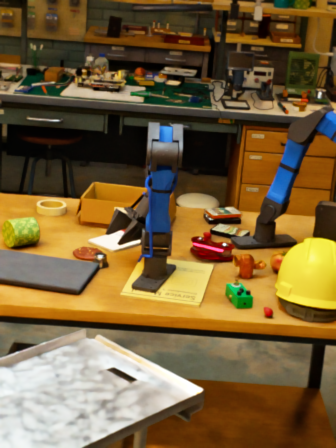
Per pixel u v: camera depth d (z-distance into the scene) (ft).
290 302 8.289
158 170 8.242
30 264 8.772
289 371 13.111
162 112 15.050
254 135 15.247
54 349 6.598
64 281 8.462
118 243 8.901
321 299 8.173
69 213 10.392
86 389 6.116
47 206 10.514
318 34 22.819
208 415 10.497
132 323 8.128
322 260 8.222
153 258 8.643
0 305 8.080
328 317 8.333
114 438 5.567
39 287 8.397
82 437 5.592
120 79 15.683
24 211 10.341
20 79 15.987
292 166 9.503
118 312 8.100
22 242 9.264
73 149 17.656
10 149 17.660
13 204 10.532
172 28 22.501
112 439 5.556
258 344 13.816
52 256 9.178
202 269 9.100
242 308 8.370
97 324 8.329
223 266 9.270
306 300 8.181
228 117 15.071
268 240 9.833
